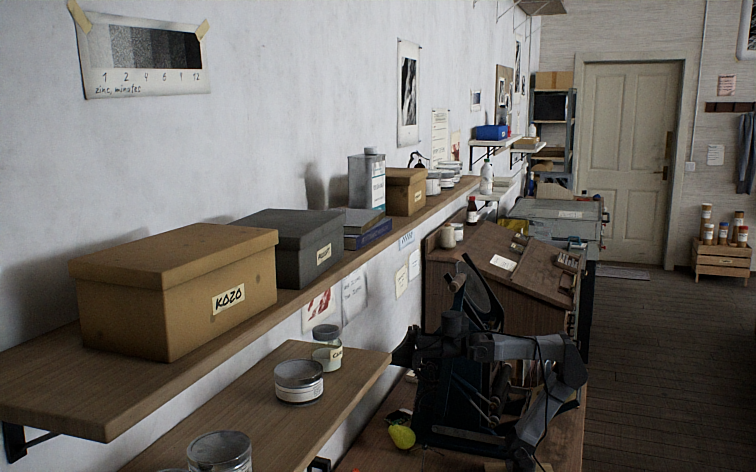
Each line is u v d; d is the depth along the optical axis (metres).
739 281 6.147
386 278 2.210
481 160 3.802
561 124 6.612
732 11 5.885
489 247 2.863
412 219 1.574
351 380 1.289
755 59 5.899
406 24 2.227
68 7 0.835
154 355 0.740
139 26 0.964
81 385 0.681
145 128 0.995
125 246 0.826
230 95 1.214
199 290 0.774
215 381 1.233
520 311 2.534
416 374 1.856
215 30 1.153
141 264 0.737
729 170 6.174
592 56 6.358
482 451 1.872
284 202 1.453
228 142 1.219
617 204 6.743
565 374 1.602
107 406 0.635
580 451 1.897
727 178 6.195
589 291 4.065
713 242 6.203
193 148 1.115
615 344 4.623
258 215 1.165
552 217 4.098
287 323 1.509
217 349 0.776
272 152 1.384
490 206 4.076
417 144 2.464
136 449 1.027
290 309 0.950
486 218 3.798
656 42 6.152
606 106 6.577
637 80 6.431
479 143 3.349
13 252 0.784
